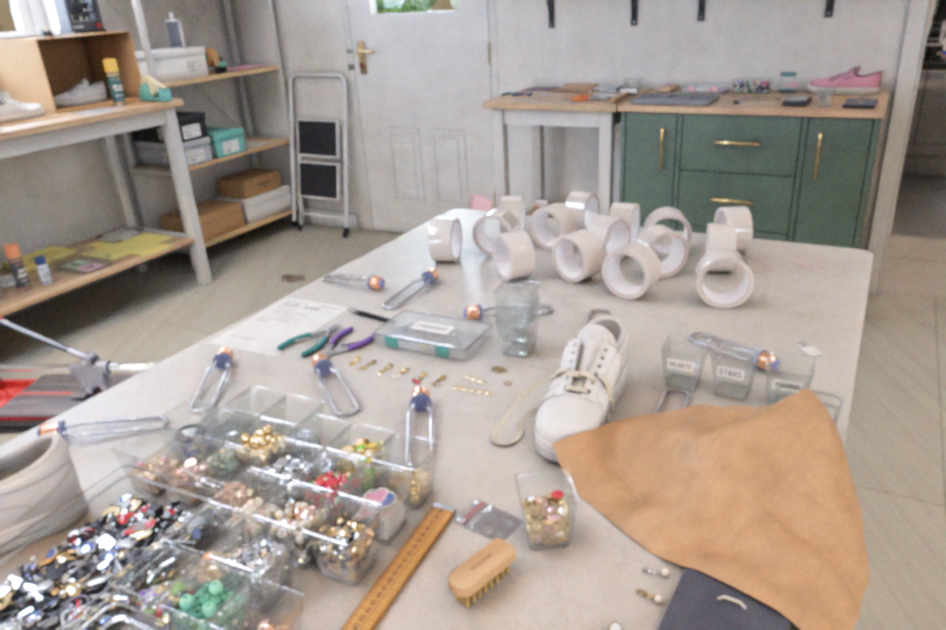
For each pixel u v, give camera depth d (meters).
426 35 3.688
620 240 1.518
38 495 0.781
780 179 2.650
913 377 2.485
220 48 4.235
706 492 0.755
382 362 1.144
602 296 1.339
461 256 1.581
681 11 3.074
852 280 1.348
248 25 4.211
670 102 2.768
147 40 3.401
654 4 3.114
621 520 0.772
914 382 2.455
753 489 0.759
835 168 2.549
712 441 0.786
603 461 0.861
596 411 0.891
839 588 0.684
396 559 0.735
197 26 4.074
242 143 4.006
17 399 2.551
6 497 0.762
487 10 3.483
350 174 4.271
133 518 0.802
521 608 0.676
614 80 3.320
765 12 2.926
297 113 4.287
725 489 0.755
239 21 4.231
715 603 0.655
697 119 2.709
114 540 0.771
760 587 0.664
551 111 3.015
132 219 3.778
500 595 0.692
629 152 2.882
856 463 2.069
